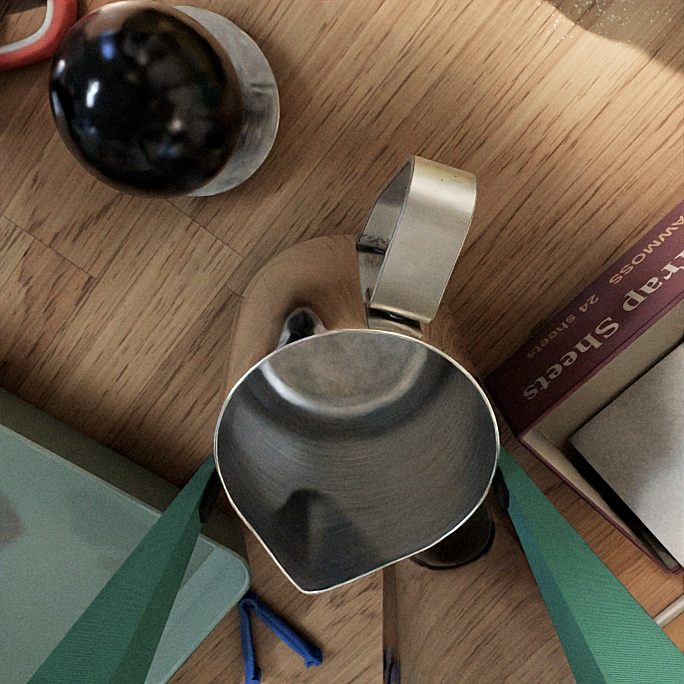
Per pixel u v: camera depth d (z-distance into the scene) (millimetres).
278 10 224
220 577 299
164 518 164
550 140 245
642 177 252
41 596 310
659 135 246
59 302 259
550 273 265
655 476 264
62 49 153
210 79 156
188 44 153
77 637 122
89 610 130
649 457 267
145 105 147
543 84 237
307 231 253
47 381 272
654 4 229
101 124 149
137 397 277
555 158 248
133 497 256
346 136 241
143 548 151
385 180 247
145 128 149
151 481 277
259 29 225
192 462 291
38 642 321
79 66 146
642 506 263
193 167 164
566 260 263
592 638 114
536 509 158
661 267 236
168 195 173
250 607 319
